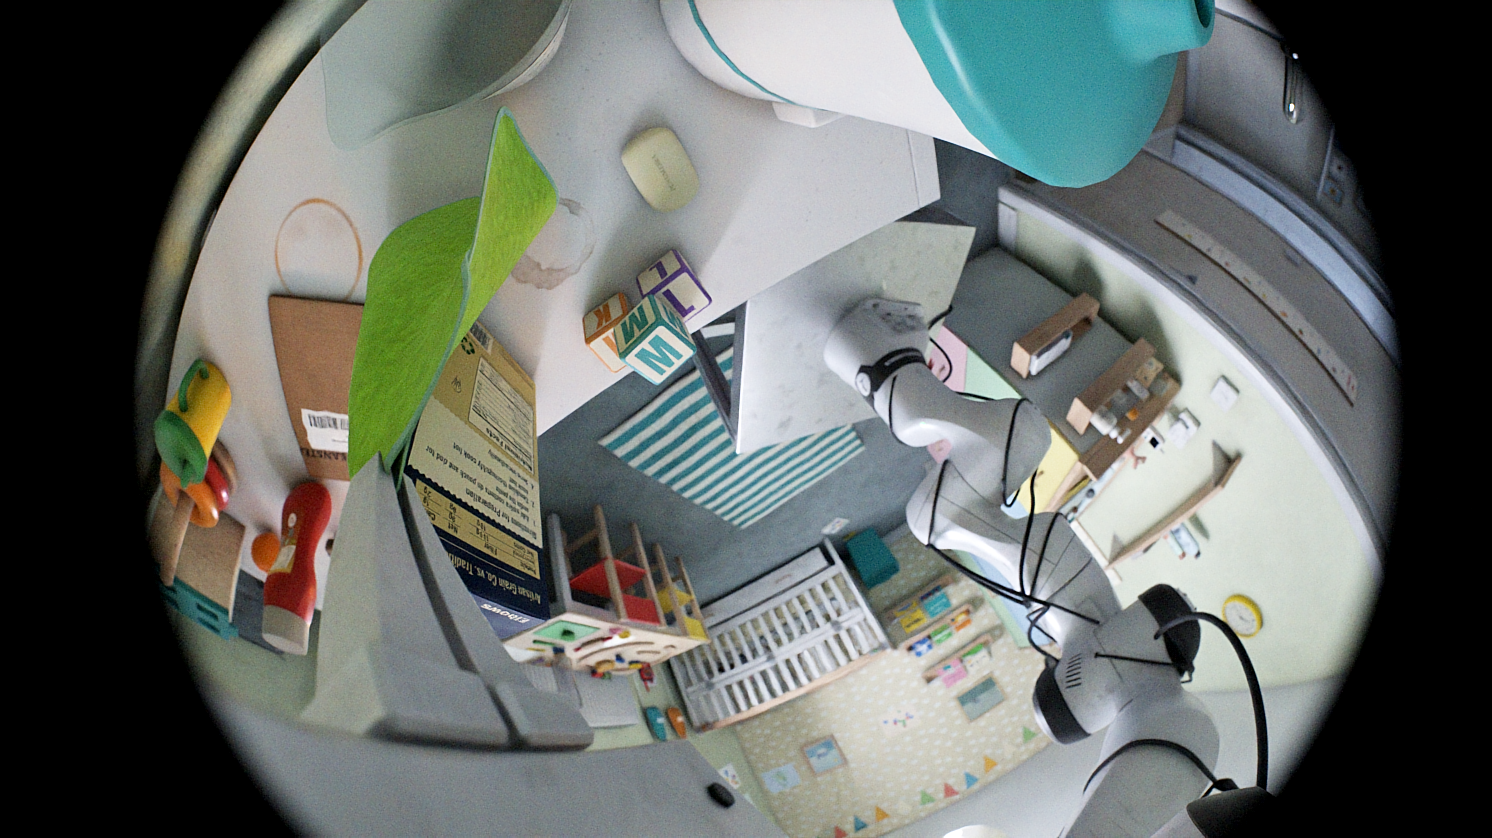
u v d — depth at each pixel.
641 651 1.761
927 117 0.096
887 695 2.672
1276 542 0.560
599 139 0.215
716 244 0.306
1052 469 1.122
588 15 0.152
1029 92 0.065
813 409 0.829
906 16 0.056
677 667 2.623
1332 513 0.310
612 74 0.187
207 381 0.106
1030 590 0.406
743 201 0.289
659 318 0.247
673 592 1.823
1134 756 0.132
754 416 0.771
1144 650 0.243
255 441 0.181
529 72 0.118
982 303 1.364
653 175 0.234
